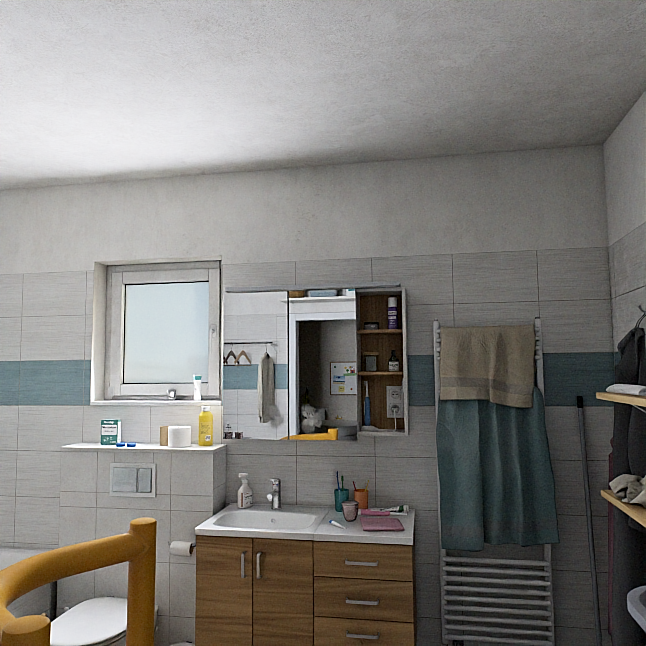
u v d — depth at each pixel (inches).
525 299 106.60
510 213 108.45
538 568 102.40
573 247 105.86
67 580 111.28
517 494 99.41
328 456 110.94
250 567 94.08
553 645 97.91
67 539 111.98
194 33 70.26
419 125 97.34
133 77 80.58
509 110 92.03
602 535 100.93
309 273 114.64
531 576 102.51
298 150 107.84
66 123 95.19
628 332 86.70
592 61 77.57
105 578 109.88
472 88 84.70
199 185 120.69
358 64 77.75
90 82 81.85
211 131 98.93
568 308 105.08
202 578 95.41
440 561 102.44
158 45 72.76
